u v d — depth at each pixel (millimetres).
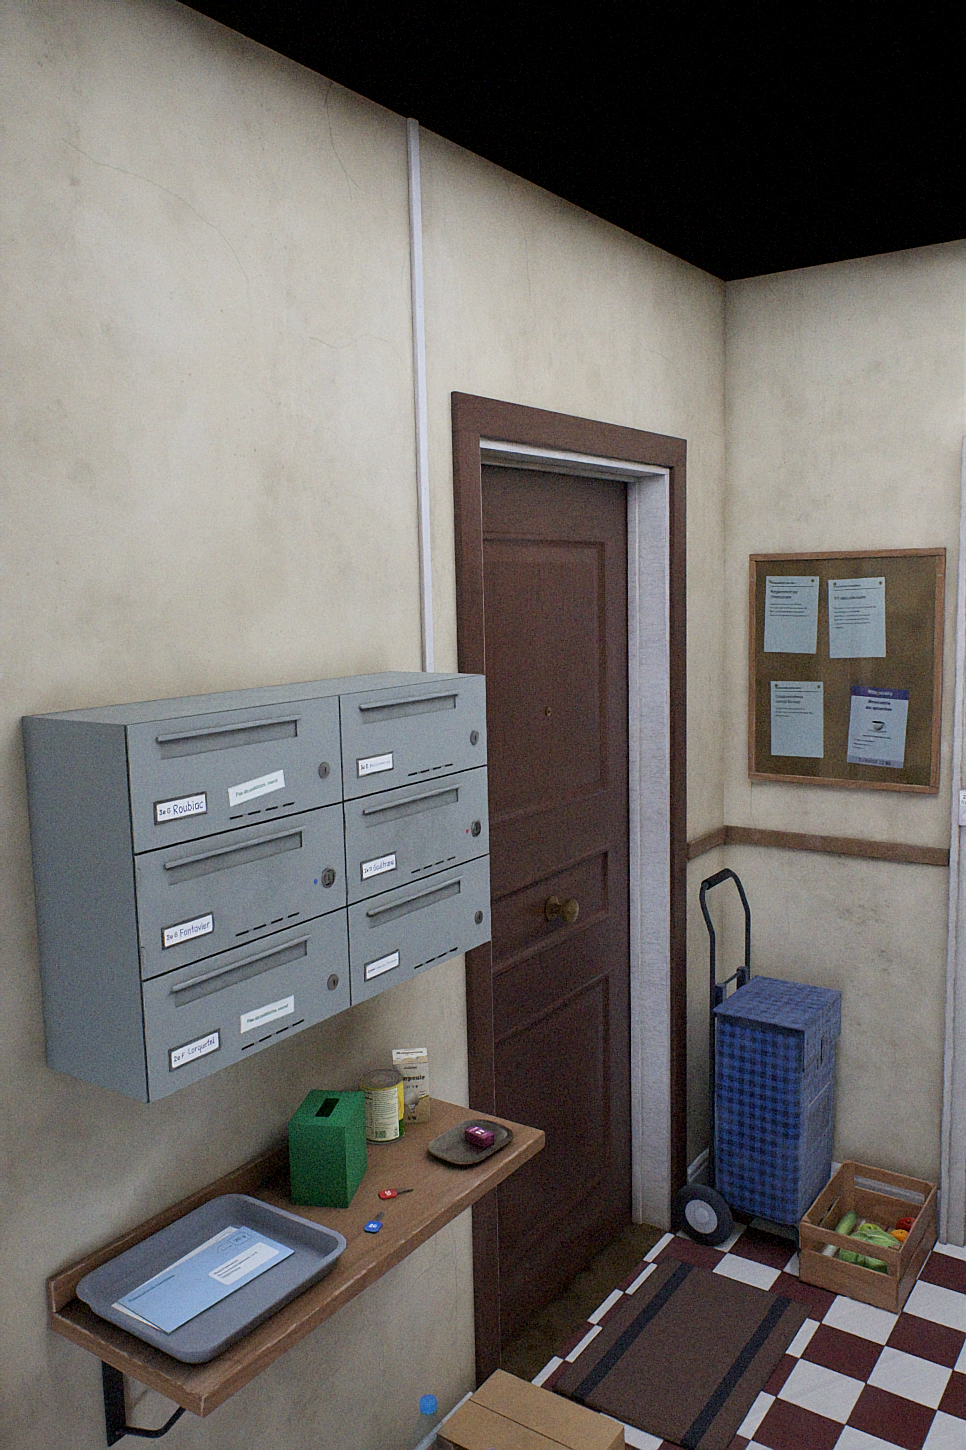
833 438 3038
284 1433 1913
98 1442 1597
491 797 2530
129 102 1523
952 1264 2989
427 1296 2234
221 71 1649
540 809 2691
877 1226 3057
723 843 3353
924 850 3010
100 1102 1569
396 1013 2105
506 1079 2641
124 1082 1402
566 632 2759
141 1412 1657
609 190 2390
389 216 1972
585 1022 2942
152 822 1359
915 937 3066
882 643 3013
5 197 1384
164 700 1598
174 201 1593
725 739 3313
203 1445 1762
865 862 3120
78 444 1486
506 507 2511
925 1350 2662
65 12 1438
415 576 2084
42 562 1452
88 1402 1579
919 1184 3093
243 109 1687
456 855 1879
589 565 2835
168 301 1593
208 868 1440
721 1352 2660
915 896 3053
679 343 2936
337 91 1849
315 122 1812
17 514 1419
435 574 2133
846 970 3186
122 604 1556
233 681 1730
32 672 1448
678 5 1624
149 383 1574
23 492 1425
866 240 2793
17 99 1390
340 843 1639
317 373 1845
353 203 1895
